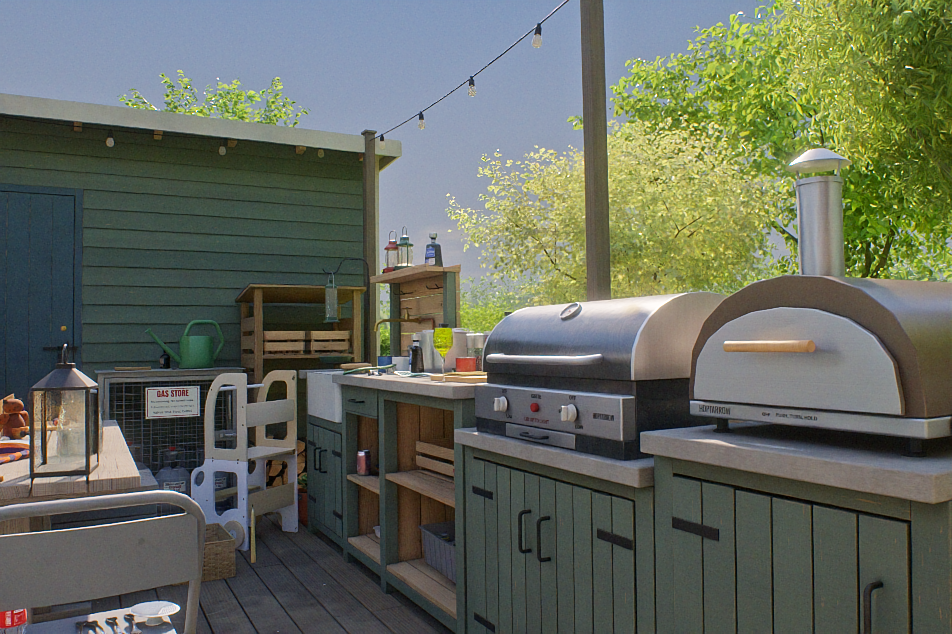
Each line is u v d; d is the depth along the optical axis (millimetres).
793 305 1355
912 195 15658
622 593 1695
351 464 3494
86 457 1703
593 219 2822
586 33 2864
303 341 5100
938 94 12057
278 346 4572
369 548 3281
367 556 3225
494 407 2148
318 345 4692
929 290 1343
